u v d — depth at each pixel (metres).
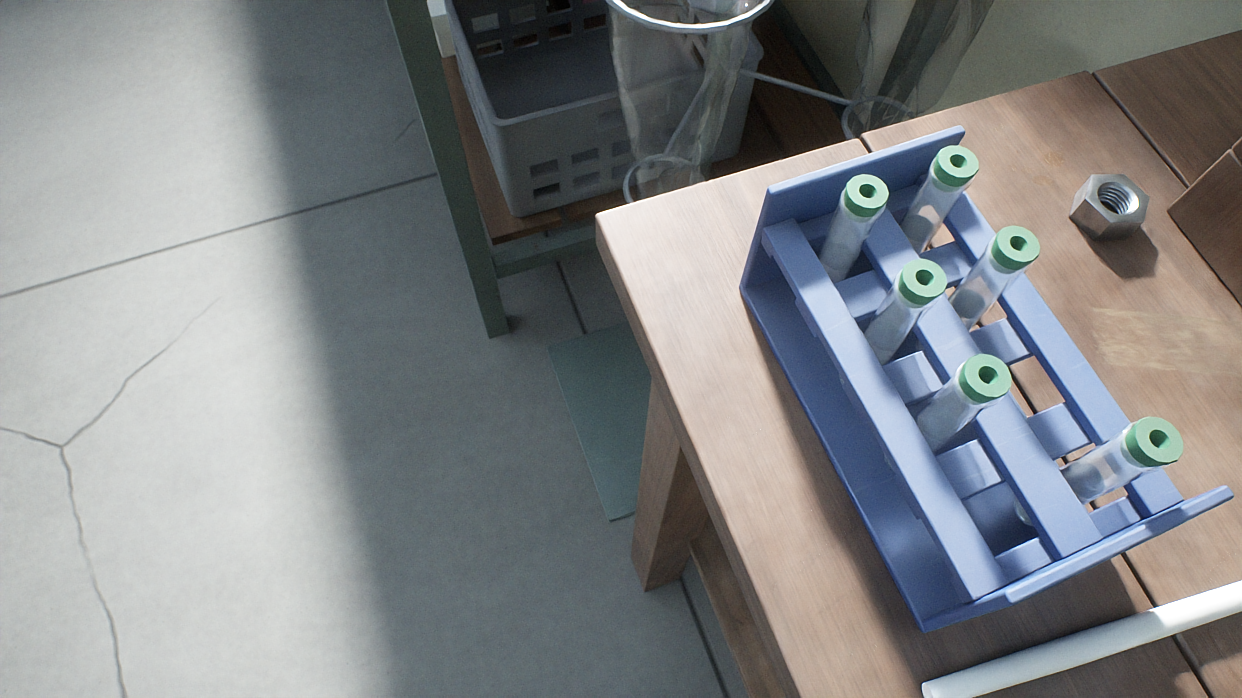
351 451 1.185
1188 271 0.390
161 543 1.117
